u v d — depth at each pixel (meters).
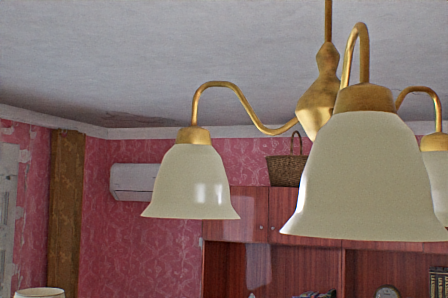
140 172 3.928
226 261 3.801
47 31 1.783
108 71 2.331
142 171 3.923
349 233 0.489
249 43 1.850
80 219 3.701
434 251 2.931
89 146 4.075
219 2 1.473
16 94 2.941
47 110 3.473
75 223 3.577
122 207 4.191
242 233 3.341
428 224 0.506
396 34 1.703
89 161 4.074
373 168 0.509
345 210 0.507
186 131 0.931
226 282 3.794
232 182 3.878
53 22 1.688
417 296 3.331
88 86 2.666
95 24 1.695
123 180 3.972
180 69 2.255
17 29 1.771
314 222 0.518
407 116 3.279
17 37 1.862
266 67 2.177
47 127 3.637
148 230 4.088
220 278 3.695
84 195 4.014
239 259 3.775
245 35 1.761
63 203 3.524
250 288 3.726
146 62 2.154
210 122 3.794
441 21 1.571
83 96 2.940
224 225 3.390
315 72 2.236
